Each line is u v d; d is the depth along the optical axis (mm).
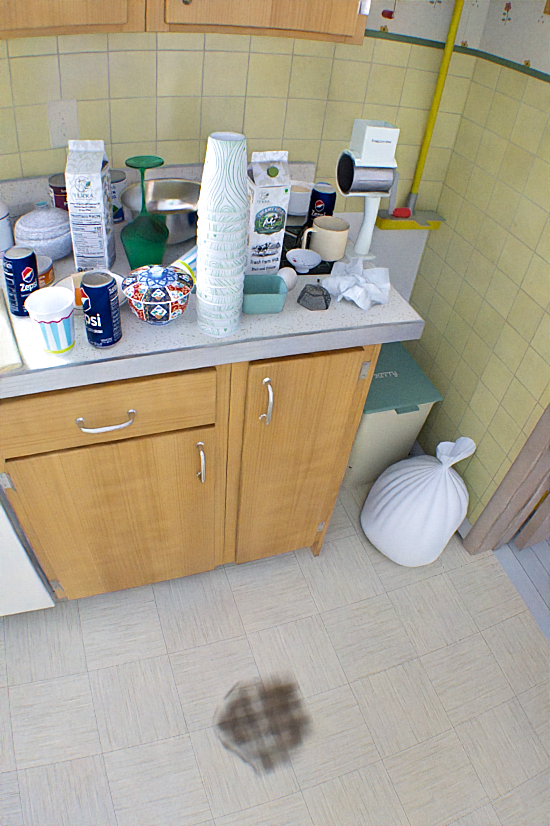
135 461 1019
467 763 1206
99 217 913
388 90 1258
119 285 951
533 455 1356
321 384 1052
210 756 1168
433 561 1672
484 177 1348
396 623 1500
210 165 695
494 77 1211
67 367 793
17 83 950
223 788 1114
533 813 1107
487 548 1707
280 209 919
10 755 1078
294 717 1267
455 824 1088
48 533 1080
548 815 1102
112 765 1113
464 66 1264
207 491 1169
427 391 1642
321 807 1104
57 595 1304
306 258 1094
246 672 1344
